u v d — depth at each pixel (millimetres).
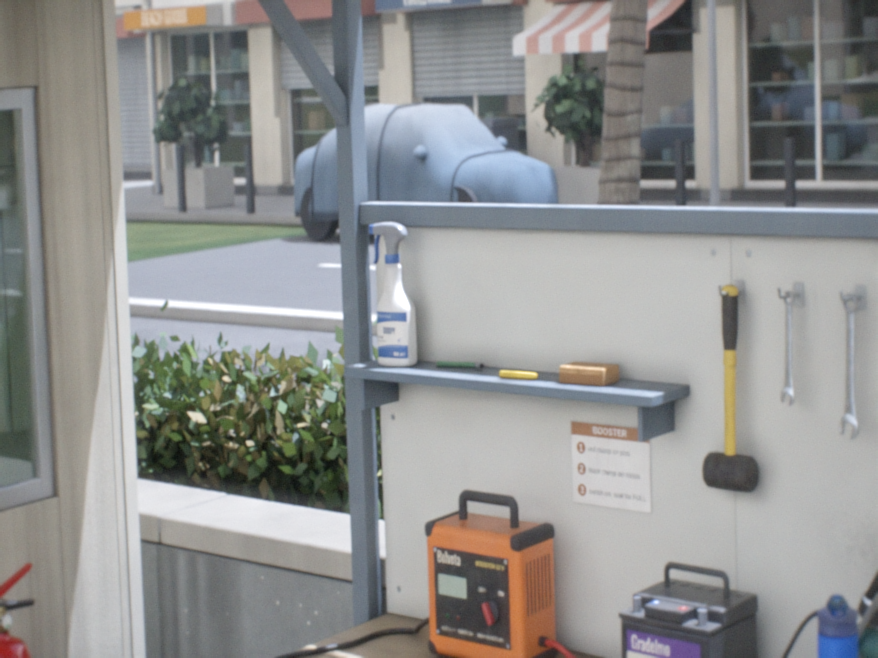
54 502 4496
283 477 5476
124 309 4646
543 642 3788
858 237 3372
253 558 4575
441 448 4110
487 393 4010
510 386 3785
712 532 3664
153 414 5858
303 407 5507
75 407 4538
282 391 5438
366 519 4225
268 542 4535
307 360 5729
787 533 3552
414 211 4066
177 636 4799
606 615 3852
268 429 5410
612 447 3802
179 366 5676
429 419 4126
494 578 3782
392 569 4239
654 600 3536
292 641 4519
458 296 4040
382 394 4132
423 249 4094
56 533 4503
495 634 3793
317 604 4451
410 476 4178
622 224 3708
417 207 4059
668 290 3682
